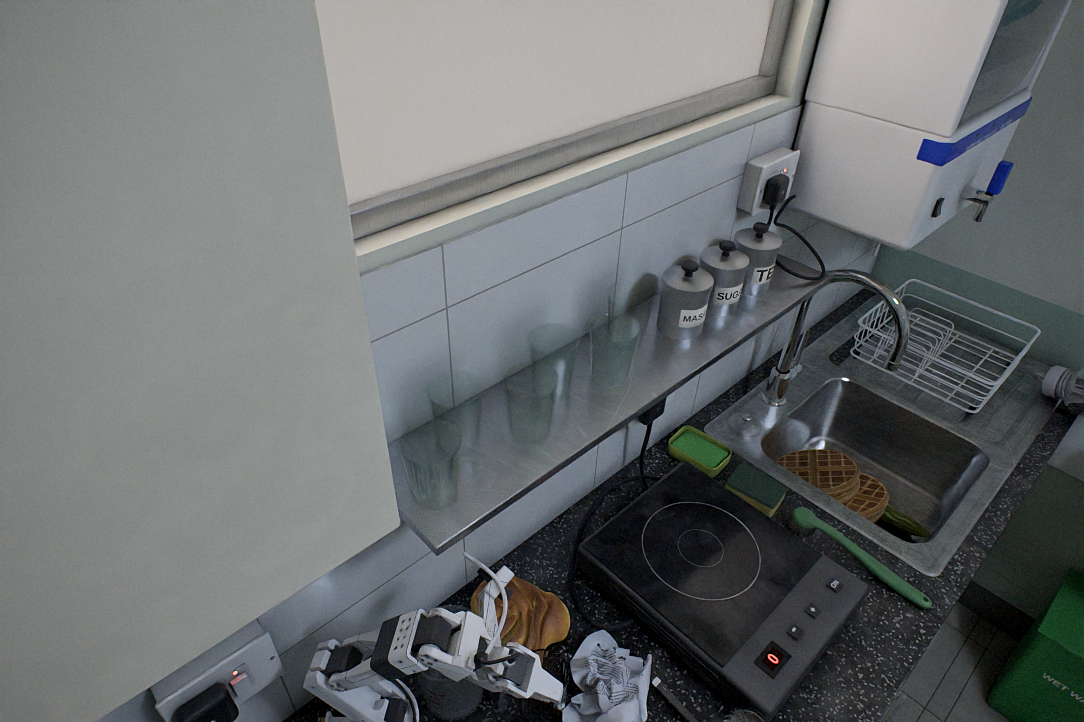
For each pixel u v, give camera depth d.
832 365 1.573
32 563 0.252
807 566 1.063
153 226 0.226
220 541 0.310
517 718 0.934
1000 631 1.987
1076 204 1.443
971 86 0.938
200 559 0.306
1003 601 1.950
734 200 1.116
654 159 0.917
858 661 1.010
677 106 0.949
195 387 0.264
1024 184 1.498
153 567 0.291
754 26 1.015
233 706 0.746
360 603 0.921
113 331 0.233
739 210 1.144
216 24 0.211
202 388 0.267
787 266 1.159
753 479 1.249
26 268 0.206
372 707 0.798
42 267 0.209
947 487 1.453
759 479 1.249
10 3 0.176
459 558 1.045
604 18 0.798
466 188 0.751
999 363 1.561
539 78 0.772
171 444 0.269
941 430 1.422
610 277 0.969
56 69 0.189
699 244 1.104
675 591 1.023
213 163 0.230
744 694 0.909
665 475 1.216
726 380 1.470
